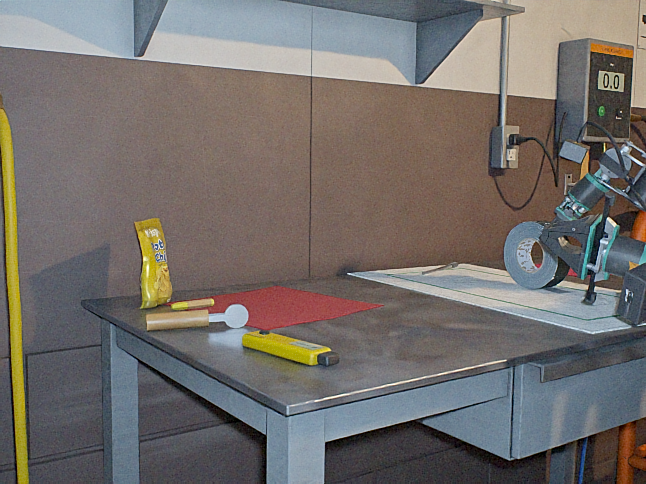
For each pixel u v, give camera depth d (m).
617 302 1.351
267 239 1.563
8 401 1.284
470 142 1.890
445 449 1.941
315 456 0.830
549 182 2.088
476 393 0.992
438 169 1.833
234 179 1.505
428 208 1.825
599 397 1.126
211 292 1.418
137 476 1.330
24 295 1.286
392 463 1.836
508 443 1.034
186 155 1.439
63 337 1.332
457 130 1.859
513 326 1.148
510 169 1.987
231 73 1.479
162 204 1.419
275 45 1.532
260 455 1.599
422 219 1.817
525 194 2.032
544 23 2.014
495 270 1.748
